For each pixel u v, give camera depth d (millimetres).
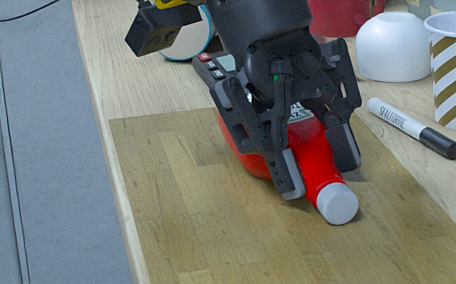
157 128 992
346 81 847
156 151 939
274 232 781
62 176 1637
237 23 790
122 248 1703
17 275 1684
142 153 936
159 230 793
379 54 1076
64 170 1634
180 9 879
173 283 717
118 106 1057
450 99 945
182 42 1170
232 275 723
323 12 1240
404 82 1085
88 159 1635
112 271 1714
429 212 800
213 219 806
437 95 957
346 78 848
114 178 894
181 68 1163
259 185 860
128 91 1099
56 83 1581
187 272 730
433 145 905
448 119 956
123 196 856
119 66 1181
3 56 1549
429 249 745
